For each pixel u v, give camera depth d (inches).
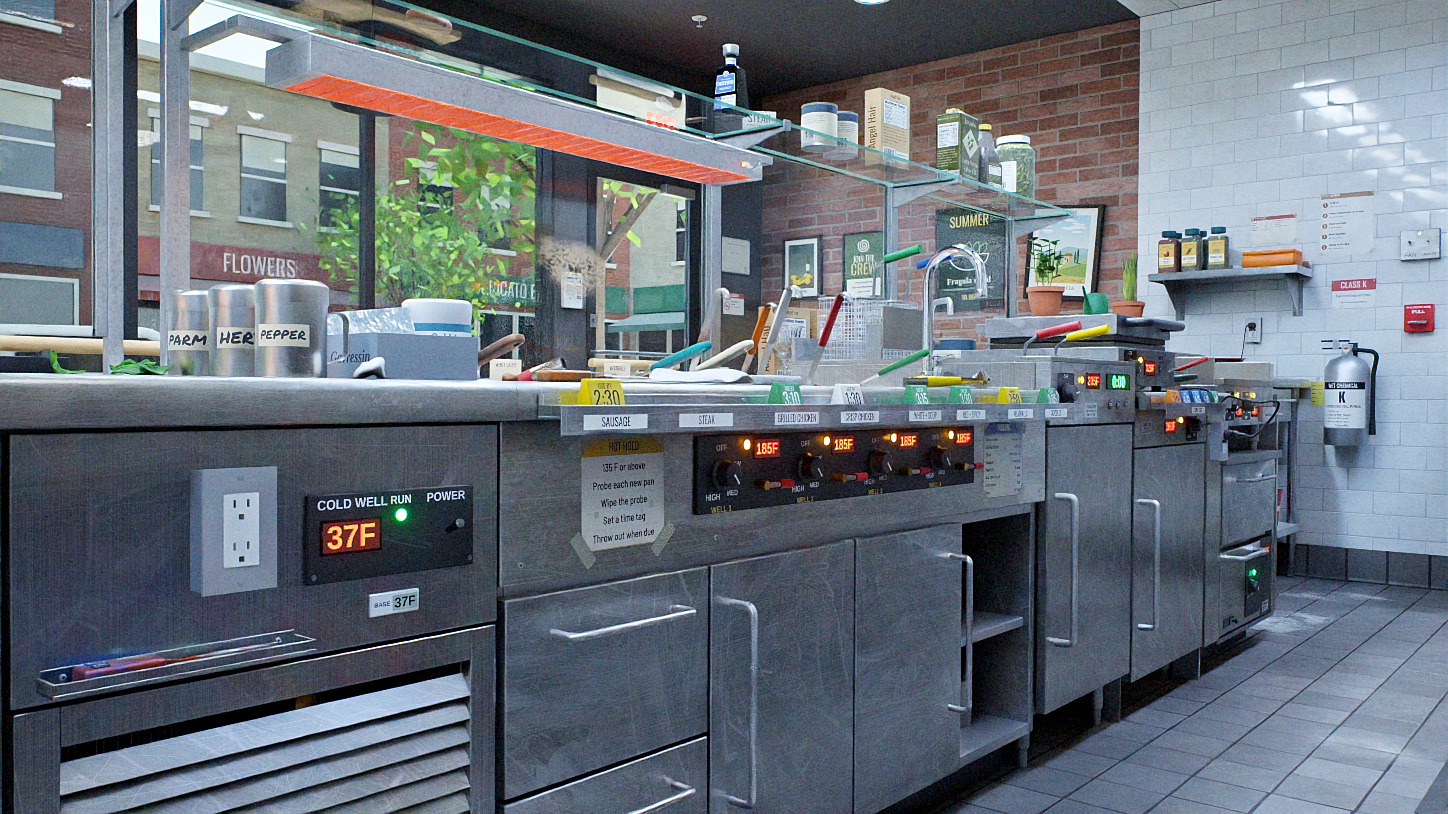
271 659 41.26
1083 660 102.15
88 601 37.85
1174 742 106.16
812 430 69.54
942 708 82.29
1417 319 192.48
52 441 36.94
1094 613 103.96
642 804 58.33
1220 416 132.06
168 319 49.73
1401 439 195.34
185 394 39.06
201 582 39.72
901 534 77.58
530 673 52.48
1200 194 216.74
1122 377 107.79
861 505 73.85
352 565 45.15
